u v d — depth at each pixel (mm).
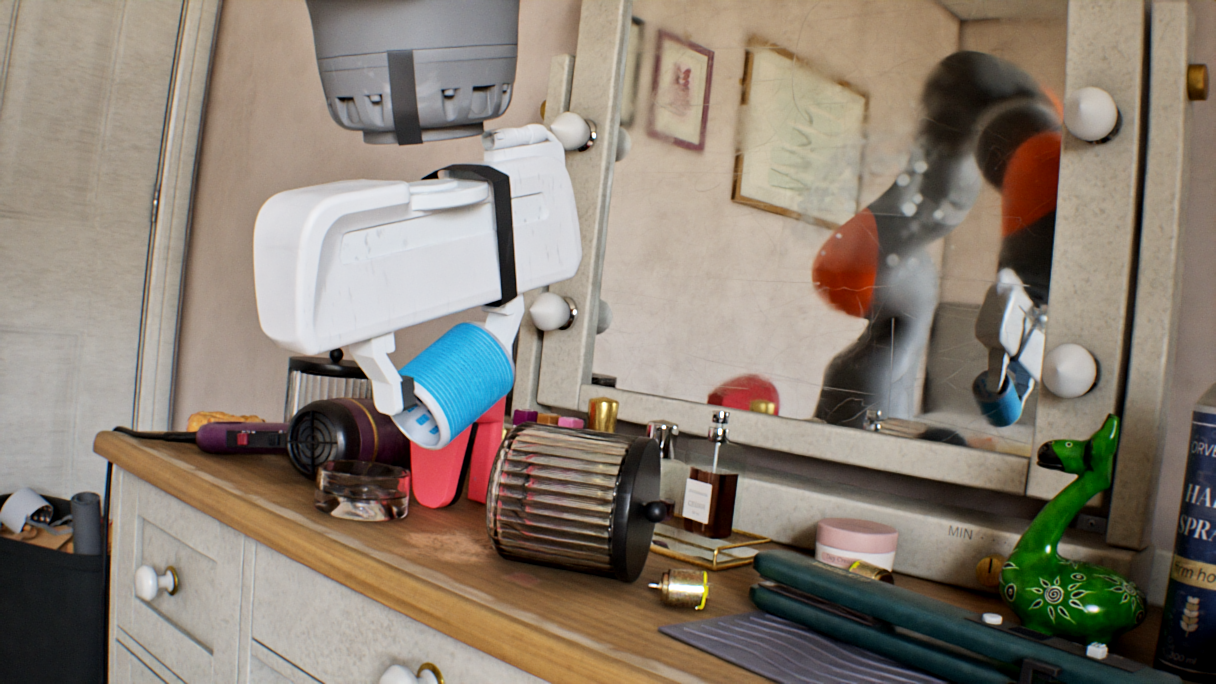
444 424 535
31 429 1719
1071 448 622
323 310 467
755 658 537
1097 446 606
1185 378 755
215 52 1916
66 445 1779
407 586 629
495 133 556
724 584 706
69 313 1757
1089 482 616
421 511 837
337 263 470
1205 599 528
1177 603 543
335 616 712
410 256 504
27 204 1685
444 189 517
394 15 456
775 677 509
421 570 654
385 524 772
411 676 611
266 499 801
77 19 1709
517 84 1303
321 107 1621
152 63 1829
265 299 472
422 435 568
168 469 877
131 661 964
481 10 471
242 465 932
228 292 1793
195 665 863
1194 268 755
